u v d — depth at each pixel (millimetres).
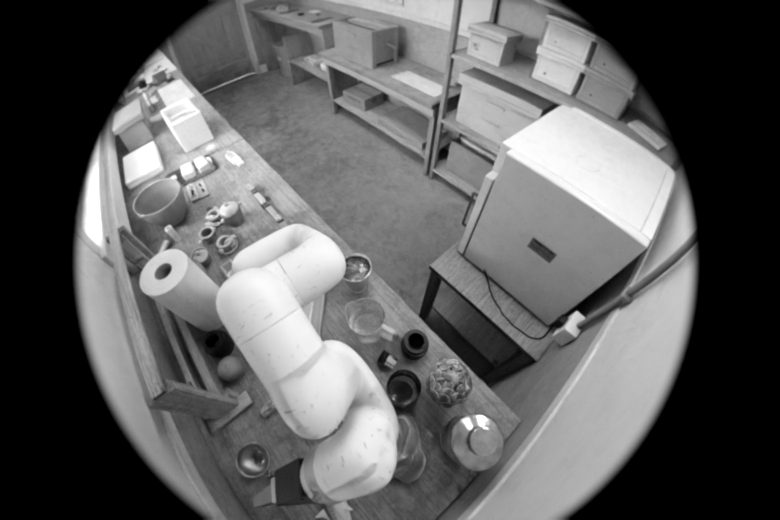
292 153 2584
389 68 2163
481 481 521
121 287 506
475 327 1485
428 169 2345
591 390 449
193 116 1120
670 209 762
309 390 267
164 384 420
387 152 2579
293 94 3267
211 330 734
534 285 957
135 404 442
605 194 665
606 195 663
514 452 514
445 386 536
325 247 388
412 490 543
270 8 2806
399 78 2044
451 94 1908
